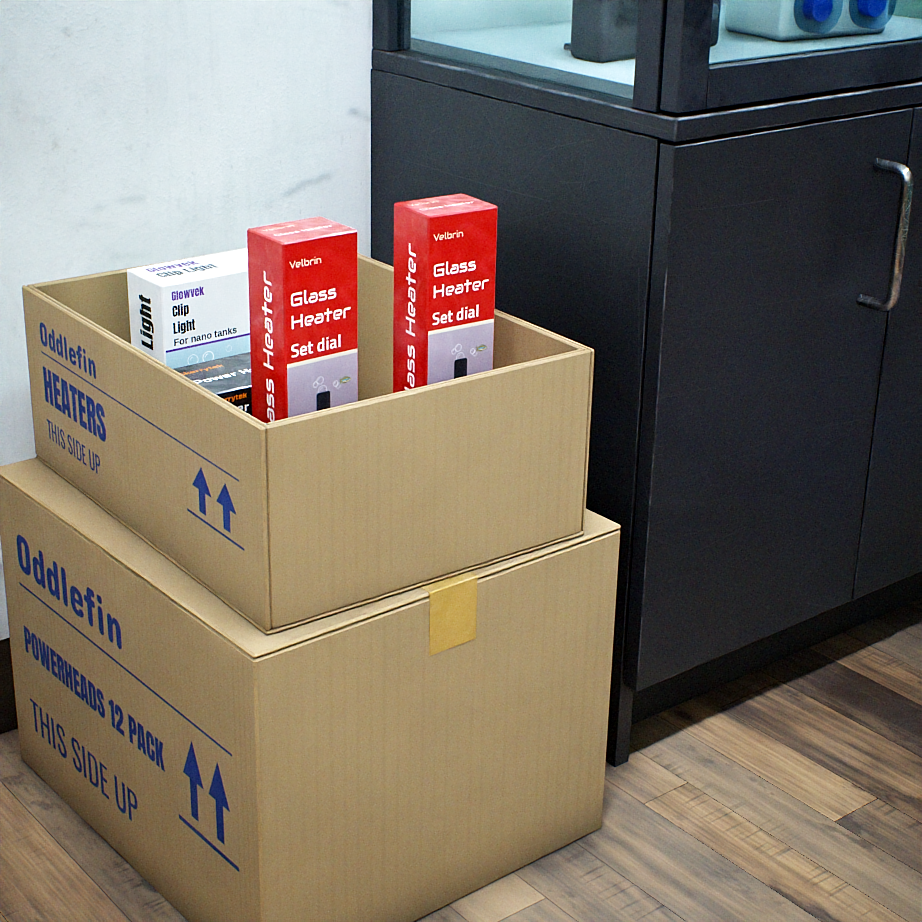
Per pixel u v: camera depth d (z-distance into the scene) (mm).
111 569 1307
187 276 1396
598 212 1418
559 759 1412
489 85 1494
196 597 1233
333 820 1257
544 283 1495
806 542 1620
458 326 1270
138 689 1320
